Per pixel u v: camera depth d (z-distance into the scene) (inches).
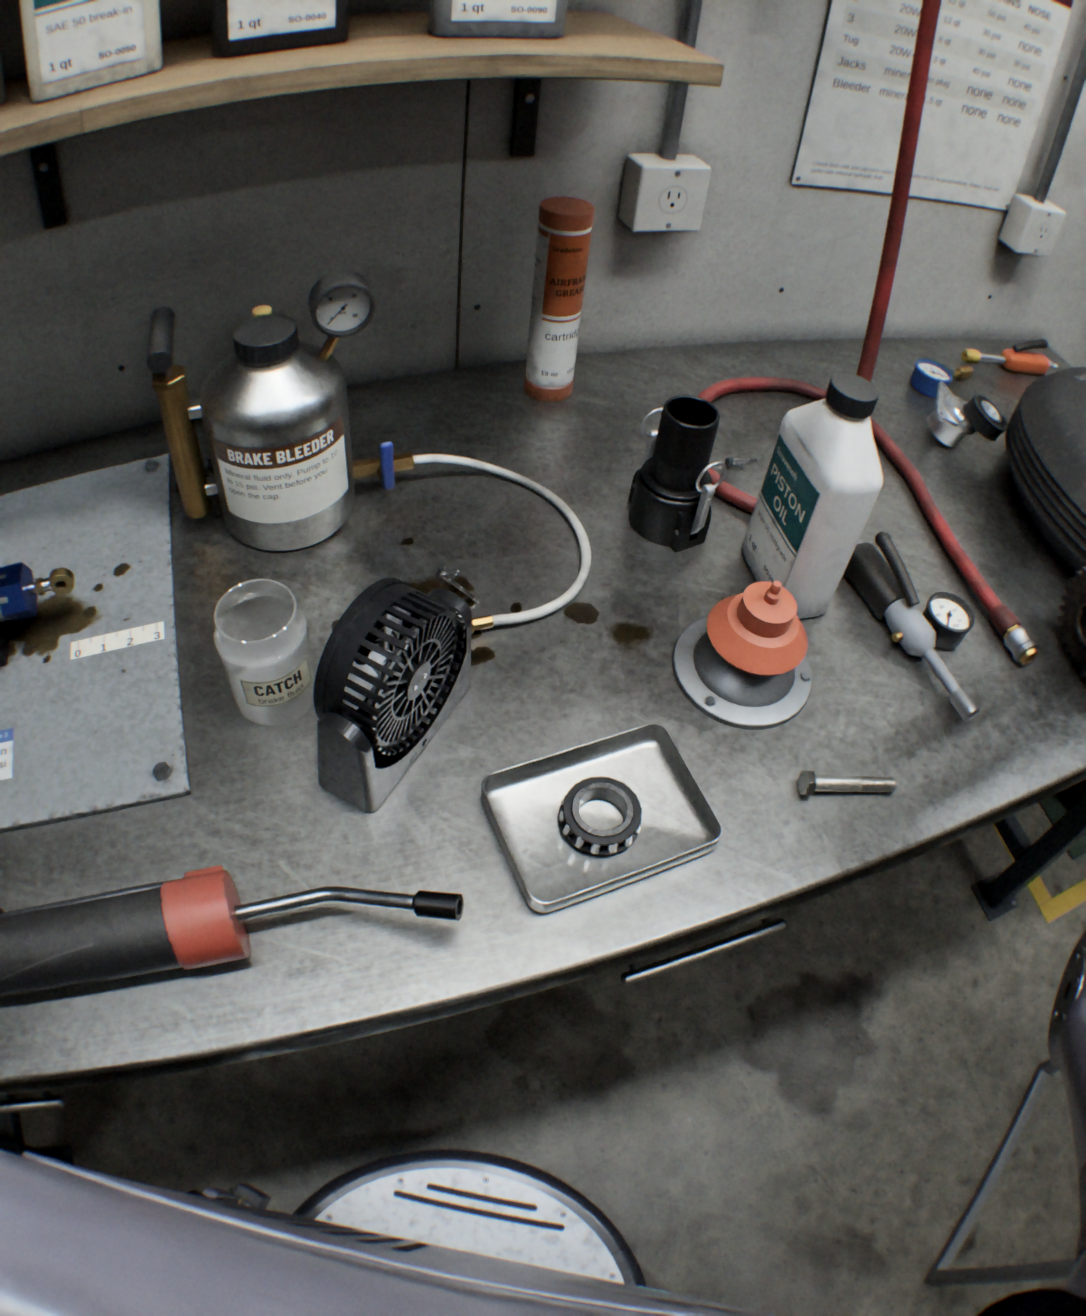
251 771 24.95
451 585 30.27
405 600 22.73
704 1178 48.79
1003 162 37.28
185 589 29.17
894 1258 44.76
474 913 22.92
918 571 33.18
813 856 24.84
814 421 26.19
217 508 31.87
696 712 27.80
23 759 23.78
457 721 26.82
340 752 22.43
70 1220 3.28
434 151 30.15
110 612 27.80
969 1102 52.25
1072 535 32.15
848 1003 57.31
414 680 23.21
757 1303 42.97
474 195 32.35
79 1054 18.75
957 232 40.88
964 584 33.03
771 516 29.67
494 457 34.96
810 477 26.68
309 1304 3.24
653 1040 54.98
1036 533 35.87
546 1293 4.53
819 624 30.77
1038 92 33.74
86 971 18.81
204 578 29.57
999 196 39.17
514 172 32.03
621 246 36.55
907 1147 50.17
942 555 33.99
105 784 23.68
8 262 26.50
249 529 29.78
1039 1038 55.39
